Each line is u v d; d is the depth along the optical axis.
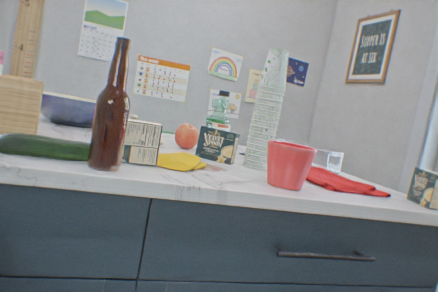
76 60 2.914
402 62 2.719
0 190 0.635
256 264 0.815
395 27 2.805
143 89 3.106
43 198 0.659
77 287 0.701
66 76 2.910
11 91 0.786
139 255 0.729
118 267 0.720
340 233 0.872
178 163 0.873
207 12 3.174
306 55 3.524
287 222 0.823
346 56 3.309
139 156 0.817
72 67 2.913
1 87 0.778
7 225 0.647
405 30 2.735
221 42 3.251
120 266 0.721
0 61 0.815
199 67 3.224
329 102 3.441
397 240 0.930
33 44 2.789
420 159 2.468
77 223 0.683
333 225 0.863
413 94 2.591
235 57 3.310
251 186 0.818
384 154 2.755
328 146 3.366
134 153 0.813
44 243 0.671
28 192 0.650
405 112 2.632
